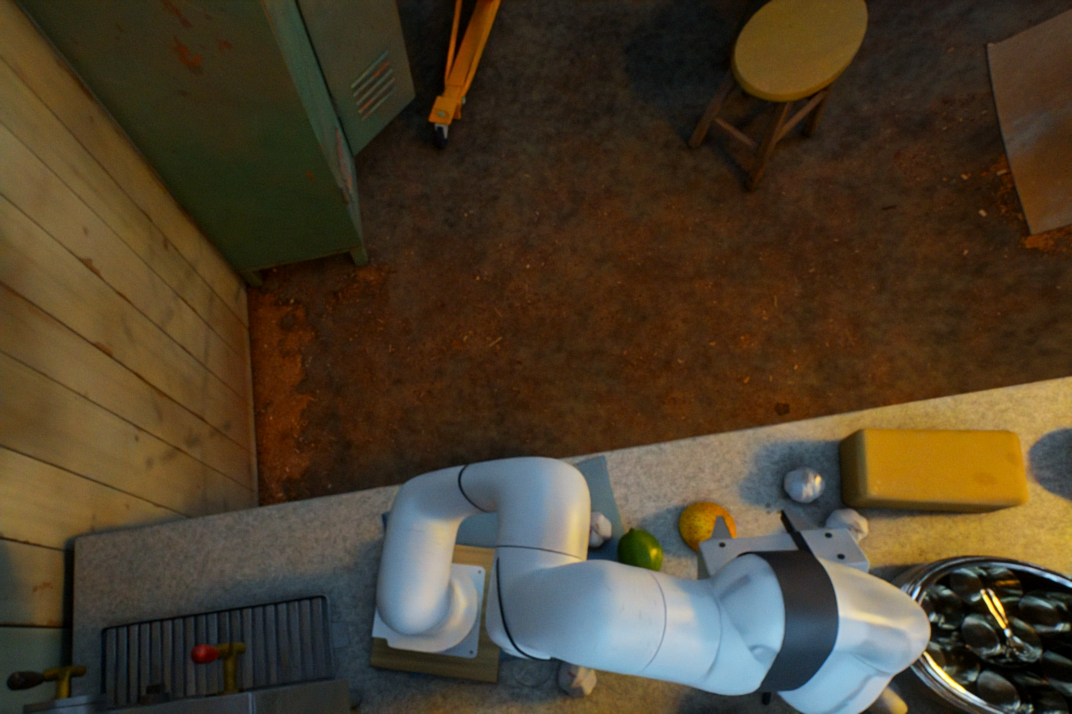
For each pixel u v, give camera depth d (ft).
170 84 4.630
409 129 7.319
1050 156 6.227
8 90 3.887
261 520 3.468
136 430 4.508
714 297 6.364
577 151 6.955
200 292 5.900
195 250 5.931
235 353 6.480
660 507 3.194
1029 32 6.508
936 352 5.957
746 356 6.184
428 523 2.327
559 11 7.395
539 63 7.279
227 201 5.771
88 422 3.996
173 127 4.963
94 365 4.150
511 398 6.413
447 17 7.599
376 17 5.885
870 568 3.002
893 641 1.590
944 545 2.986
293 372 6.815
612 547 3.176
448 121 6.883
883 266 6.205
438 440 6.417
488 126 7.183
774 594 1.531
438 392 6.536
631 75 7.076
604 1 7.335
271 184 5.640
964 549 2.974
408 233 7.010
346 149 6.528
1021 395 3.098
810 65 5.679
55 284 3.896
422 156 7.212
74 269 4.101
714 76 6.927
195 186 5.555
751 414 6.051
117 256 4.618
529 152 7.034
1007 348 5.892
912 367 5.953
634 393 6.251
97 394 4.133
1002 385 5.824
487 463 2.030
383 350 6.730
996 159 6.296
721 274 6.409
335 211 6.068
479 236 6.882
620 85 7.067
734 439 3.221
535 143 7.050
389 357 6.702
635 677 3.030
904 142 6.458
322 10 5.454
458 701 3.114
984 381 5.849
